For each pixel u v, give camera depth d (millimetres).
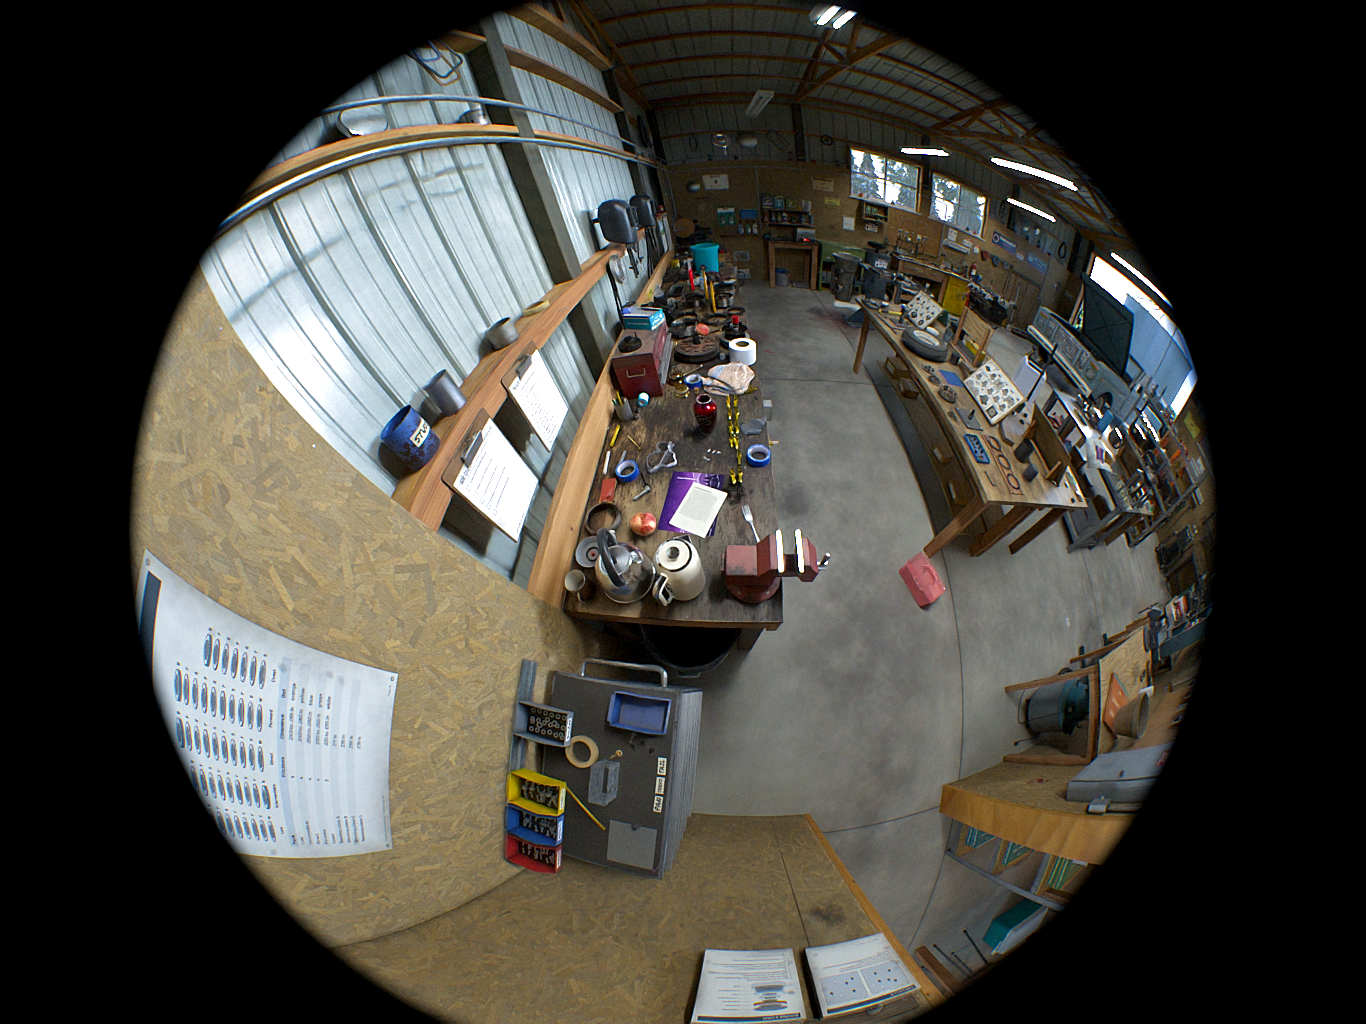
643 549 1137
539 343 863
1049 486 920
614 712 794
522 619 838
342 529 319
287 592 203
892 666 1488
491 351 778
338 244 178
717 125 1946
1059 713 613
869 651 1571
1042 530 1186
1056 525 1479
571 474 1150
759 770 1371
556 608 1033
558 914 356
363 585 358
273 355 157
